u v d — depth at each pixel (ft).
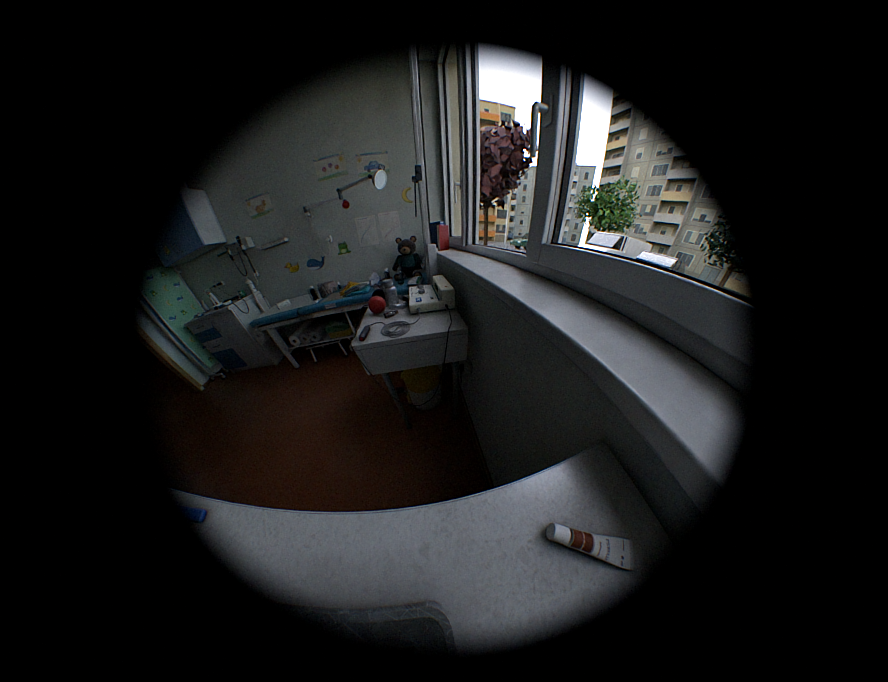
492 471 2.291
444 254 2.987
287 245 4.050
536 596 0.200
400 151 3.220
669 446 0.243
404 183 3.841
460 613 0.190
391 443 3.095
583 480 0.414
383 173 2.843
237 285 4.162
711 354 0.343
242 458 2.418
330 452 2.862
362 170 3.346
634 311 0.685
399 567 0.278
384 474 2.598
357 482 2.447
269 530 0.290
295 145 2.383
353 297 3.981
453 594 0.227
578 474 0.434
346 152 2.917
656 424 0.284
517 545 0.308
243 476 2.124
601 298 0.885
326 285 4.346
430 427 3.379
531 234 1.312
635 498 0.319
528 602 0.192
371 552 0.303
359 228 4.408
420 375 3.251
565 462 0.476
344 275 5.251
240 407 3.557
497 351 1.639
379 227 4.542
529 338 1.075
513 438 1.494
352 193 3.696
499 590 0.226
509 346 1.378
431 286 2.744
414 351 1.943
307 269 4.744
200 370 4.025
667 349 0.492
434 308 2.208
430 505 0.417
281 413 3.537
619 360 0.469
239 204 2.744
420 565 0.285
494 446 2.089
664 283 0.470
